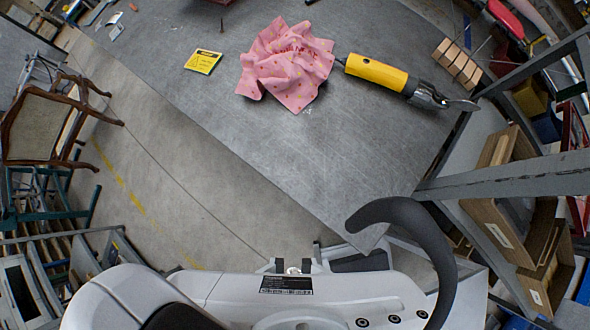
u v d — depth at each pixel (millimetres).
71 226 930
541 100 318
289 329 81
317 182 317
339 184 319
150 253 1119
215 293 106
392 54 310
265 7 289
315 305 111
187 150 1101
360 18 302
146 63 278
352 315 105
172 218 1119
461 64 289
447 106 279
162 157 1091
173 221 1120
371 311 109
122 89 1015
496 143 337
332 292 123
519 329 957
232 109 302
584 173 75
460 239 647
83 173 1027
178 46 282
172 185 1107
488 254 398
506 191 194
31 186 509
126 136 1054
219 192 1131
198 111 297
